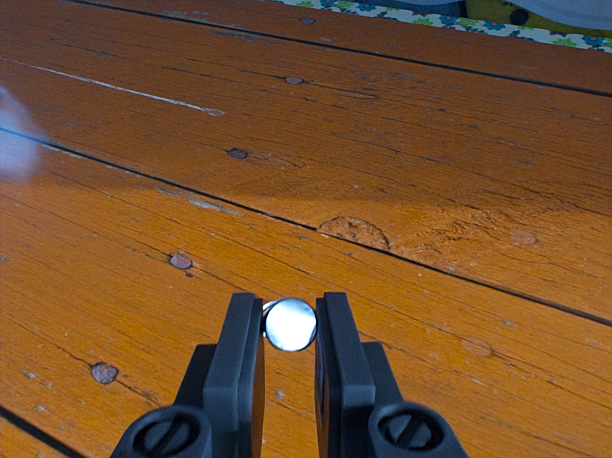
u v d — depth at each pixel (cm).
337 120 37.7
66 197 36.3
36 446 25.8
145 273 31.4
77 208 35.5
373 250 30.4
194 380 8.2
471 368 25.5
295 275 30.0
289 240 31.6
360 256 30.3
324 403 7.8
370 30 44.0
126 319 29.6
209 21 48.1
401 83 39.3
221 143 37.7
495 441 23.3
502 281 28.1
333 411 7.0
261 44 44.8
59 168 38.2
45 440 25.9
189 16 49.1
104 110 41.8
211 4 49.9
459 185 32.6
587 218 29.9
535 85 37.3
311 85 40.5
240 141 37.6
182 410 6.5
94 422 26.2
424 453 5.7
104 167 37.7
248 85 41.5
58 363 28.4
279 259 30.8
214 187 35.1
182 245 32.4
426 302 27.9
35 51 48.7
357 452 6.5
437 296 28.1
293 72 41.8
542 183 31.9
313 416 25.0
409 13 45.0
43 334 29.7
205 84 42.3
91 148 39.2
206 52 45.1
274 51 43.9
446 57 40.5
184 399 7.6
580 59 38.4
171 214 34.1
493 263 28.9
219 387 6.7
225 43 45.6
